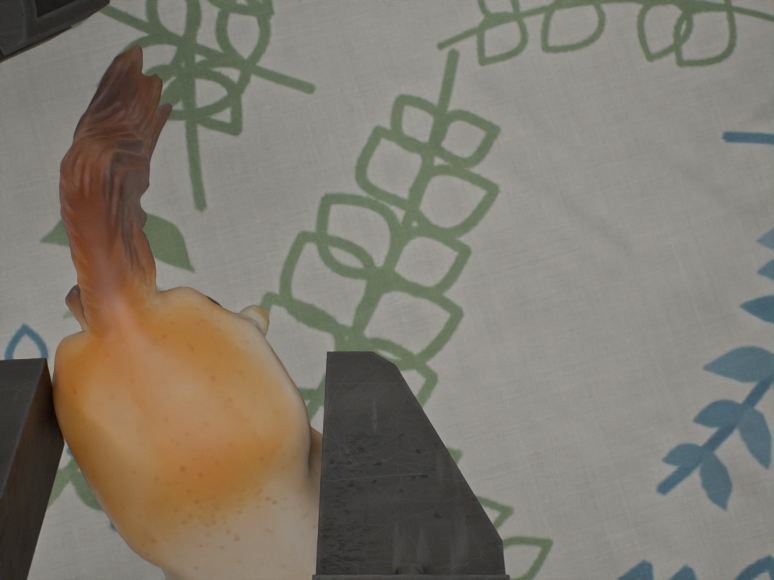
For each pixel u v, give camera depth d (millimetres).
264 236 494
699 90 511
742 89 511
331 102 507
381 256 493
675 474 475
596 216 498
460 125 506
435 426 477
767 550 469
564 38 515
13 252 491
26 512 281
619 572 466
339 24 515
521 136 505
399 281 490
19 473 277
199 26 514
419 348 484
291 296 488
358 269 491
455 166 502
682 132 507
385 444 274
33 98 506
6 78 507
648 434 478
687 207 499
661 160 504
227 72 510
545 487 473
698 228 497
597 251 495
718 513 472
